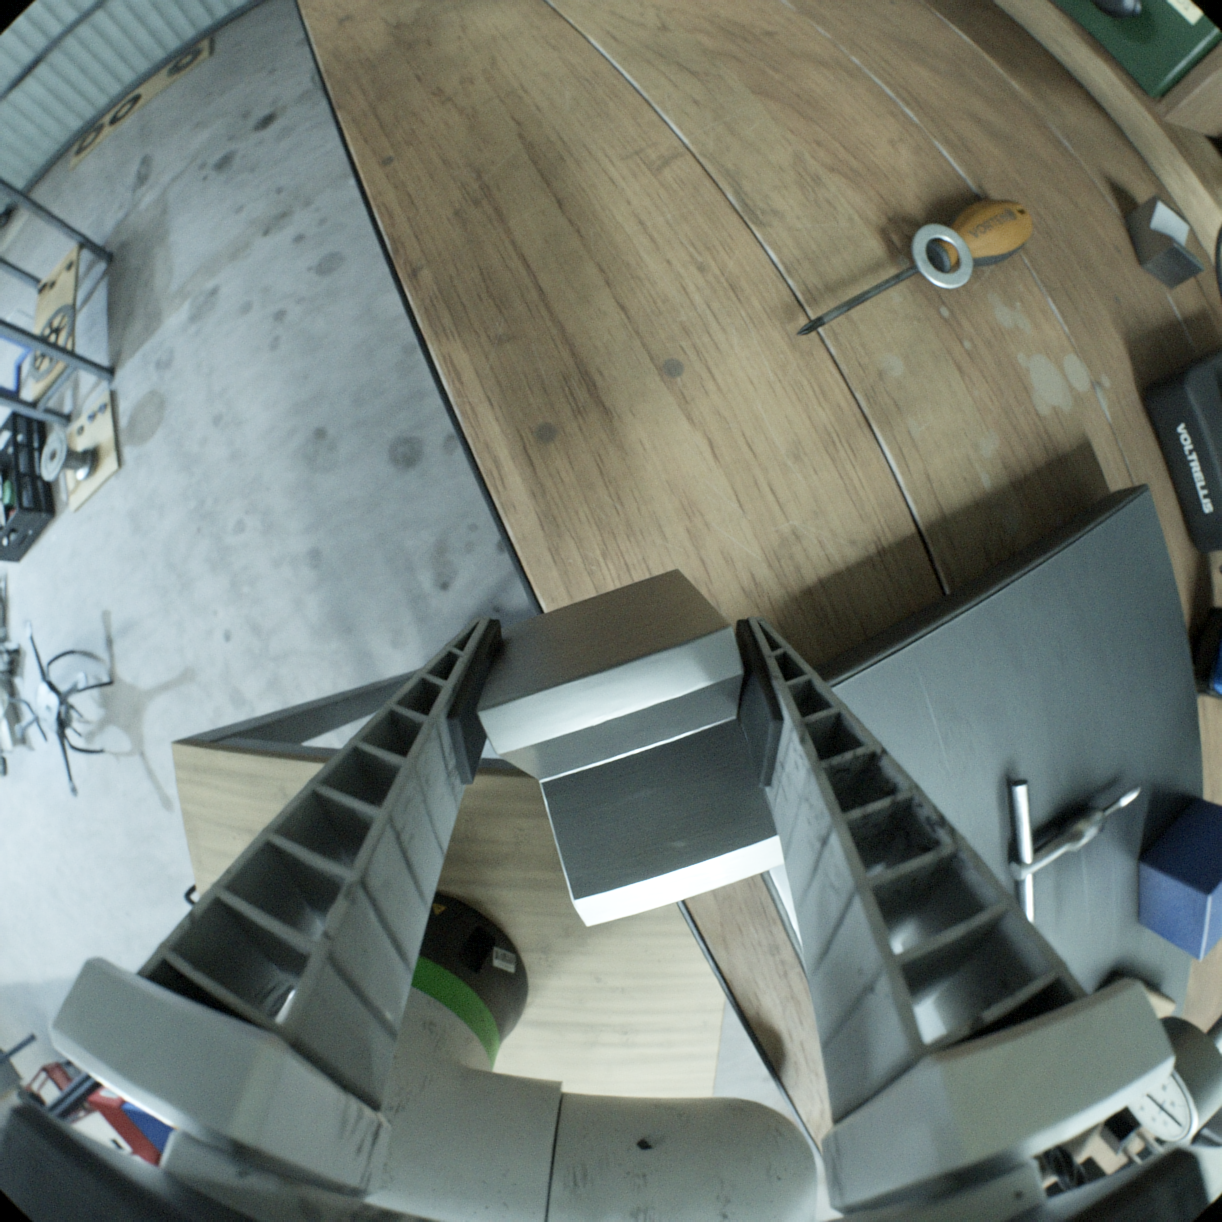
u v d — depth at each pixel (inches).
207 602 44.73
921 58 8.51
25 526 41.60
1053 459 8.57
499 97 8.70
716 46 8.61
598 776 4.05
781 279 8.65
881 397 8.63
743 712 3.91
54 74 26.78
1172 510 8.51
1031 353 8.56
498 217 8.71
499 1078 8.00
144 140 44.94
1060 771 7.03
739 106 8.62
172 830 44.99
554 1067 13.95
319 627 44.54
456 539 44.31
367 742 2.88
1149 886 6.60
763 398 8.66
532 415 8.72
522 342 8.72
